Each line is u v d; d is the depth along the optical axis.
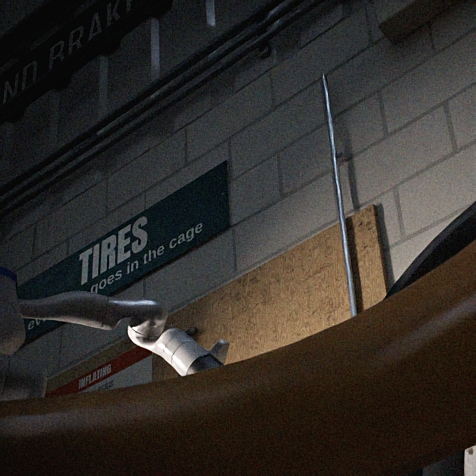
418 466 0.432
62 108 4.178
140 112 3.675
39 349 3.461
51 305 1.922
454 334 0.383
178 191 3.351
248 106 3.329
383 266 2.596
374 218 2.687
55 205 3.873
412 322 0.398
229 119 3.365
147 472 0.439
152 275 3.250
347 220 2.750
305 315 2.688
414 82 2.864
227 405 0.437
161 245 3.276
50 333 3.464
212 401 0.441
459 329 0.381
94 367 3.180
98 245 3.508
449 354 0.385
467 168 2.587
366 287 2.591
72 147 3.891
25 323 3.572
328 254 2.738
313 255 2.774
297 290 2.752
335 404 0.415
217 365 1.919
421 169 2.693
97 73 4.072
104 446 0.443
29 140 4.183
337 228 2.762
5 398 1.516
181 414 0.442
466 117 2.671
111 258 3.422
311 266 2.760
